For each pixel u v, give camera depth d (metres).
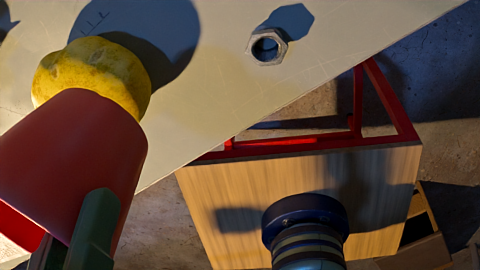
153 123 0.444
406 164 0.658
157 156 0.478
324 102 1.295
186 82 0.406
